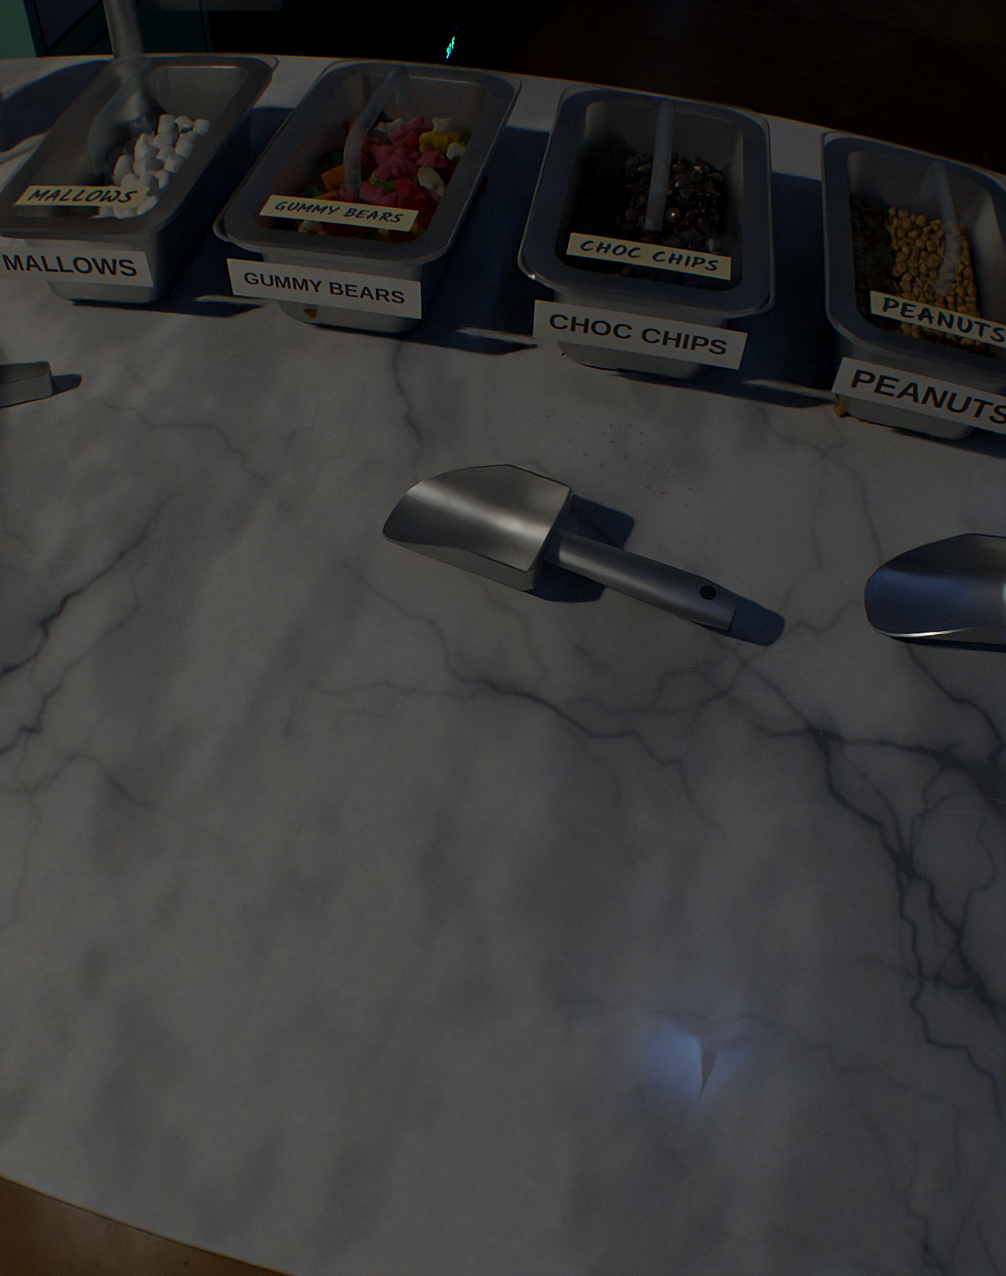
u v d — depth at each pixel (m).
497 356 0.502
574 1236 0.306
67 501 0.454
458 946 0.358
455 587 0.434
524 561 0.440
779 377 0.501
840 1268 0.297
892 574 0.436
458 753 0.396
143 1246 1.042
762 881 0.371
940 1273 0.294
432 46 1.985
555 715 0.405
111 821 0.378
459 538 0.445
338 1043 0.339
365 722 0.402
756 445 0.477
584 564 0.414
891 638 0.425
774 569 0.442
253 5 1.902
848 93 2.307
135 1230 1.051
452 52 2.110
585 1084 0.334
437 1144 0.322
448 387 0.491
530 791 0.389
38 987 0.343
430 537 0.445
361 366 0.498
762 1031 0.343
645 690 0.411
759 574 0.440
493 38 2.370
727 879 0.372
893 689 0.413
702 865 0.375
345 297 0.465
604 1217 0.310
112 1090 0.326
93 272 0.476
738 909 0.366
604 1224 0.308
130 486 0.459
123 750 0.393
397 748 0.397
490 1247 0.304
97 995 0.343
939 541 0.425
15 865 0.367
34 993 0.342
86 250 0.464
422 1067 0.336
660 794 0.389
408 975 0.352
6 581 0.432
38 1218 1.047
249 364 0.498
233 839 0.376
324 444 0.472
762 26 2.482
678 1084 0.333
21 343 0.509
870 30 2.530
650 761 0.396
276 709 0.404
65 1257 1.025
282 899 0.365
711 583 0.410
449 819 0.382
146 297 0.512
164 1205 0.306
